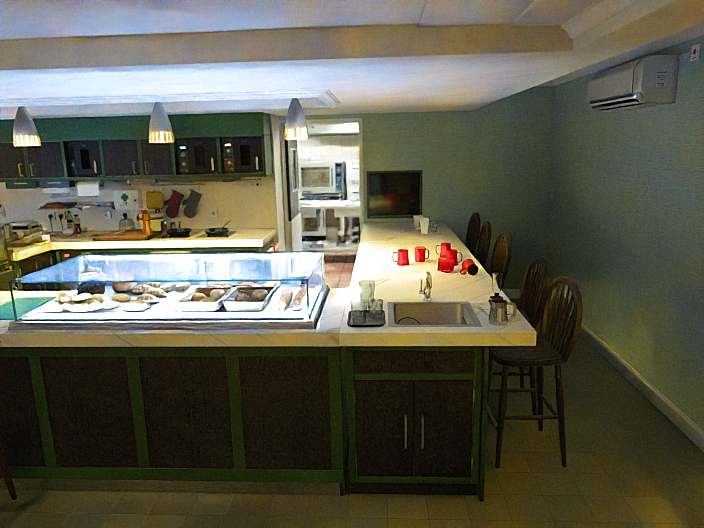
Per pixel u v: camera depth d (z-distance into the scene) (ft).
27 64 7.498
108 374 8.968
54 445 9.319
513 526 8.476
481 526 8.494
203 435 9.113
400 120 19.700
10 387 9.125
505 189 20.019
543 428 11.344
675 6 4.813
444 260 12.279
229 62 7.339
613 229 14.377
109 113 14.827
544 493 9.252
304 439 9.021
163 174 18.148
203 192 19.427
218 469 9.212
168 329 8.816
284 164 20.479
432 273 12.175
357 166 32.571
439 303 9.882
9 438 9.340
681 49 11.038
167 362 8.860
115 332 8.728
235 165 18.050
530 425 11.477
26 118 13.231
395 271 12.454
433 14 6.417
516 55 7.330
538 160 19.728
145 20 6.534
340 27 7.162
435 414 8.781
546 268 11.283
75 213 19.868
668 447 10.536
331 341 8.507
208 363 8.822
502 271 14.485
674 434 10.992
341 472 9.089
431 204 20.293
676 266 11.315
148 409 9.066
